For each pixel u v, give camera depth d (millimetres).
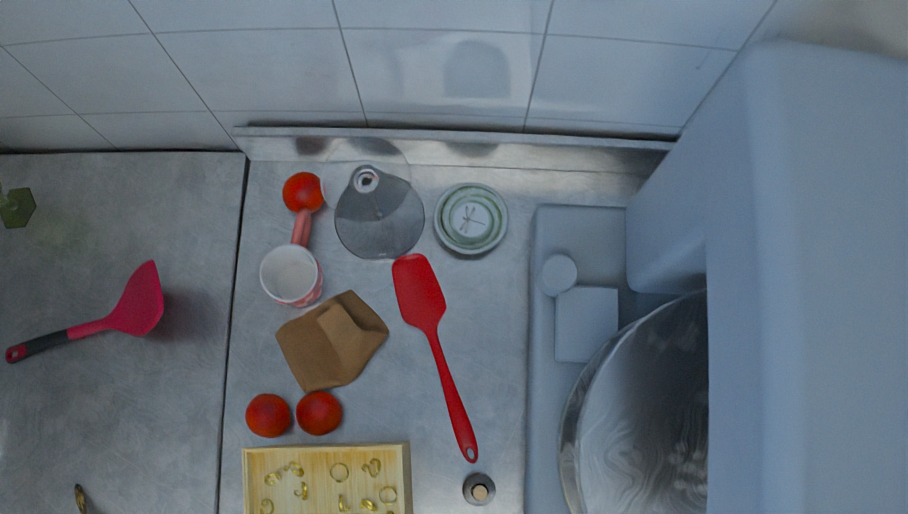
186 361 892
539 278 826
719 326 491
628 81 749
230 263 922
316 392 849
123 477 857
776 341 406
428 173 949
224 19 648
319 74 765
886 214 415
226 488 855
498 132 868
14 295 913
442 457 865
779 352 403
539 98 805
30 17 621
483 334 900
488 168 950
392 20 651
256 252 925
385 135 865
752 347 428
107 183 949
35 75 749
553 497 790
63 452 863
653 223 720
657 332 681
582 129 885
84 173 953
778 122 432
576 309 816
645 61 702
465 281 915
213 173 951
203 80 779
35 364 890
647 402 666
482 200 929
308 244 927
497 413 877
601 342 807
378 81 779
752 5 580
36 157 961
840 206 416
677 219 637
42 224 936
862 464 379
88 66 735
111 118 884
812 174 421
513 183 945
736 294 461
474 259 922
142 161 956
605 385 670
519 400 881
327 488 735
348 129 867
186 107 853
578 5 610
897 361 393
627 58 699
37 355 893
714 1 582
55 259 924
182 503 850
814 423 386
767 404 405
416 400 881
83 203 943
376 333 866
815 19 587
